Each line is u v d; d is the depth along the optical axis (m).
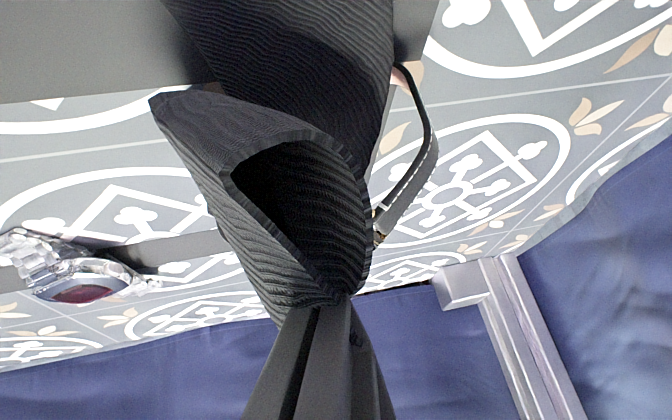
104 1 0.111
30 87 0.129
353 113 0.133
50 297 0.214
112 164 0.168
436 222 0.305
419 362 0.416
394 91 0.168
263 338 0.417
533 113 0.207
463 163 0.235
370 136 0.125
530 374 0.366
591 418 0.374
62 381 0.386
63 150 0.155
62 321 0.308
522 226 0.359
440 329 0.443
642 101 0.221
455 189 0.263
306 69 0.138
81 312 0.301
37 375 0.387
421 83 0.168
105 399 0.383
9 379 0.383
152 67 0.132
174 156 0.173
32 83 0.127
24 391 0.380
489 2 0.140
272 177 0.087
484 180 0.261
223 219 0.075
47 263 0.201
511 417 0.410
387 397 0.068
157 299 0.313
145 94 0.141
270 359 0.056
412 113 0.184
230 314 0.390
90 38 0.119
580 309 0.376
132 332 0.370
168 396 0.382
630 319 0.324
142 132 0.157
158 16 0.118
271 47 0.131
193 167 0.070
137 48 0.125
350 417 0.056
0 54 0.117
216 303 0.352
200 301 0.339
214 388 0.381
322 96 0.140
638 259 0.294
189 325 0.391
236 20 0.118
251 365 0.399
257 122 0.060
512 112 0.201
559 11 0.151
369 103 0.130
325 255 0.078
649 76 0.201
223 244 0.256
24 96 0.131
